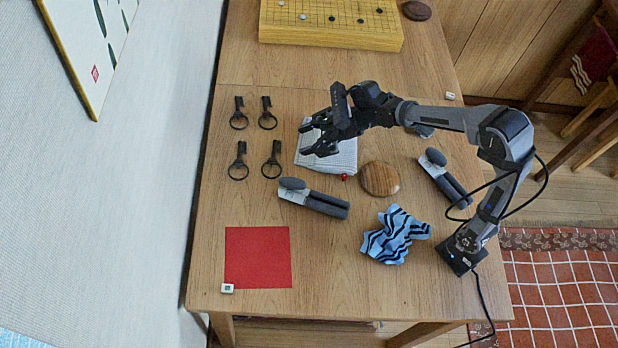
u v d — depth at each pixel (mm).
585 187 2004
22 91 285
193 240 1005
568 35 1786
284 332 1627
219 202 1056
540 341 1610
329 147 1017
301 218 1040
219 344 1596
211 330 1565
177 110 827
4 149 269
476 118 712
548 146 2129
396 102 905
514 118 682
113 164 487
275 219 1037
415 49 1365
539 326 1641
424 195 1082
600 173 2052
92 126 418
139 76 563
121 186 521
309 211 1050
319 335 1624
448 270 980
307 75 1284
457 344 1610
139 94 570
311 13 1343
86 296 422
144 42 572
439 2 1705
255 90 1247
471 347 1598
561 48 1856
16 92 278
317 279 963
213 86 1346
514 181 707
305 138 1157
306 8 1356
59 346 361
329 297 942
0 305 271
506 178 714
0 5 250
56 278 354
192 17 907
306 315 922
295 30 1300
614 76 1784
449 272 977
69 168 372
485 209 805
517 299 1699
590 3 1634
